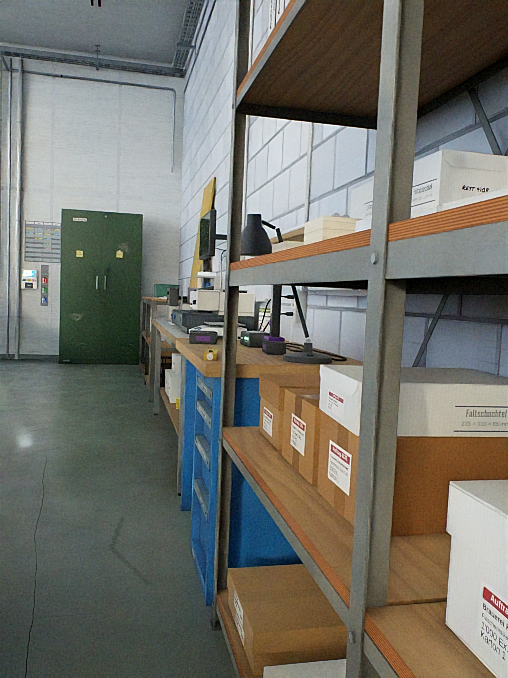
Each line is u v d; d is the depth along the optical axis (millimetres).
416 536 953
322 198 2504
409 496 949
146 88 8019
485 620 616
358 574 720
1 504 2604
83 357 7620
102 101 7909
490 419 966
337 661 1285
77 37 7355
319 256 903
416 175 1293
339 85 1469
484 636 617
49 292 7959
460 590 664
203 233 4398
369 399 702
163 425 4297
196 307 3259
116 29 7083
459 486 665
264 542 1848
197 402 2138
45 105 7758
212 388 1812
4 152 7697
